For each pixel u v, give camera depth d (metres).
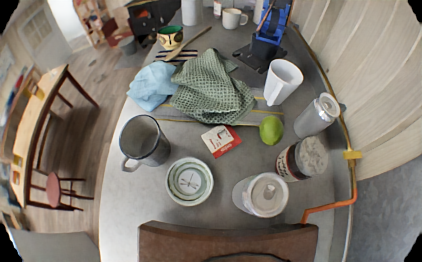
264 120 0.302
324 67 0.349
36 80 1.287
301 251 0.156
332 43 0.286
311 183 0.281
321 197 0.264
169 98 0.369
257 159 0.309
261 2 0.472
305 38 0.432
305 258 0.147
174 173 0.281
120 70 1.701
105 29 1.649
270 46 0.383
